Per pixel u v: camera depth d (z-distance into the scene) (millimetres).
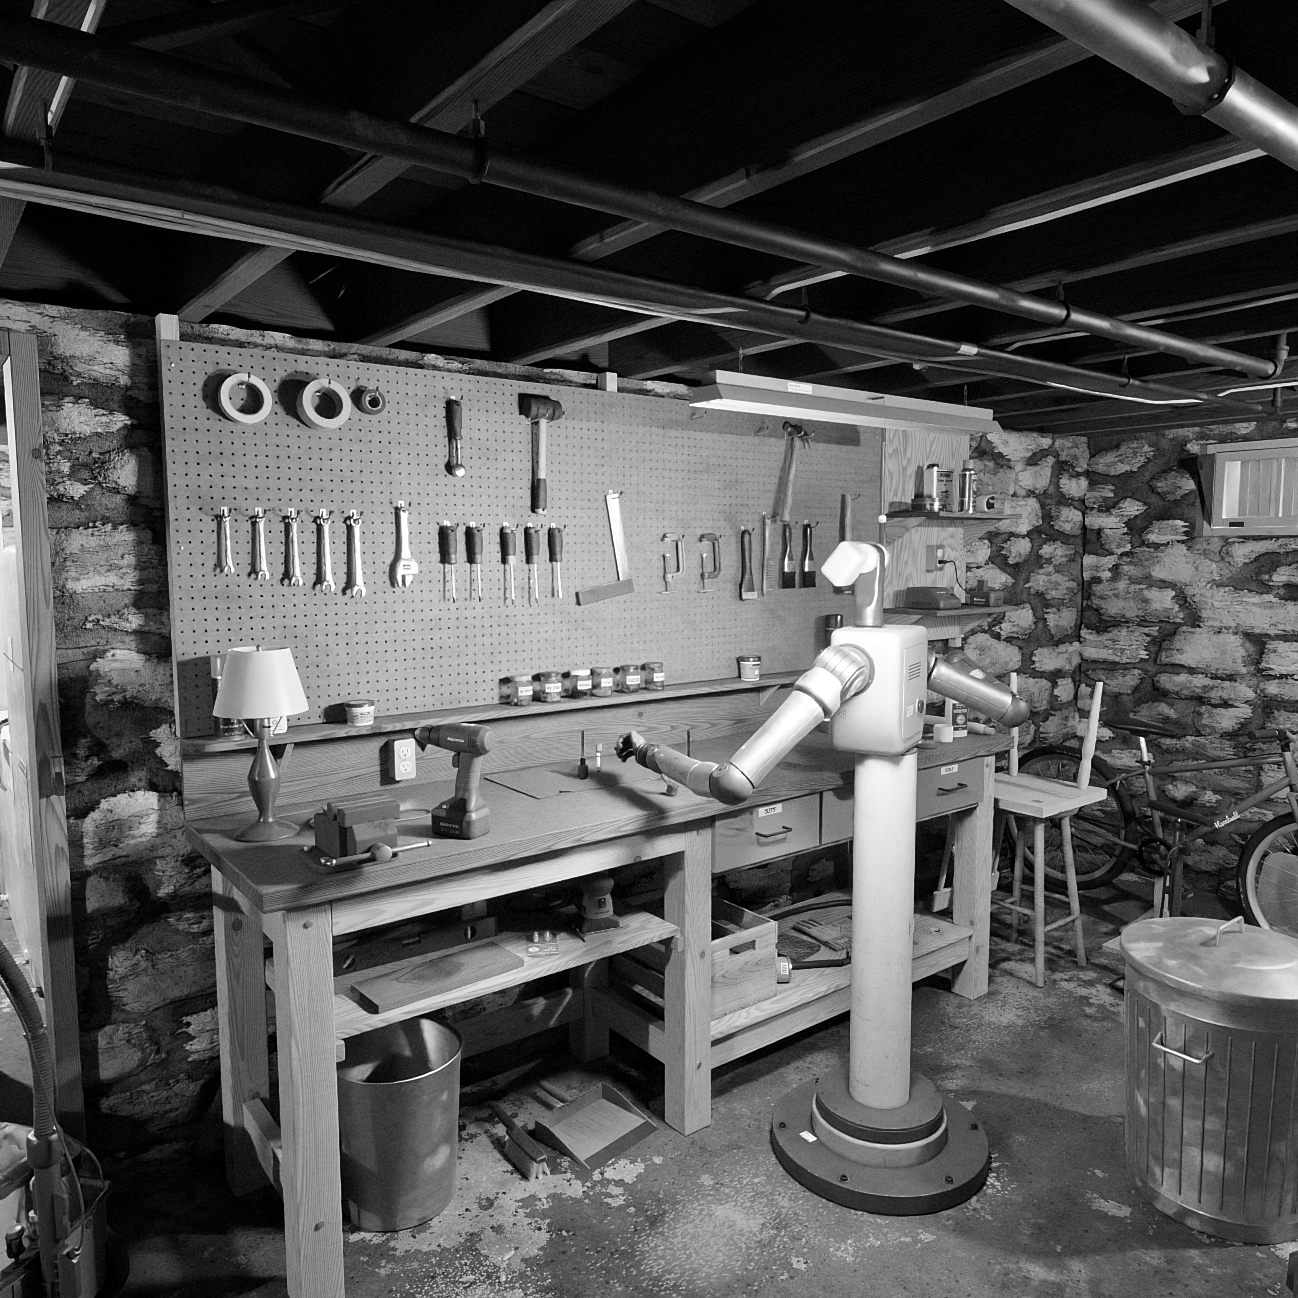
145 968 2304
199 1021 2390
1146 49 854
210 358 2239
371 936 2474
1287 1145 2134
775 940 2811
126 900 2269
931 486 3760
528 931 2504
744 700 3350
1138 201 1793
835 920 3407
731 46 1421
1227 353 2376
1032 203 1519
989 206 1578
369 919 1987
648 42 1496
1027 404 3812
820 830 2787
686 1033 2544
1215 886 4362
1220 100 939
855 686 2215
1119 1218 2254
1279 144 1048
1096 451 4676
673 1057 2589
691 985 2542
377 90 1320
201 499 2249
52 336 2100
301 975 1910
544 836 2185
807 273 1894
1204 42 941
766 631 3385
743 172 1418
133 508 2235
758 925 2863
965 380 3086
